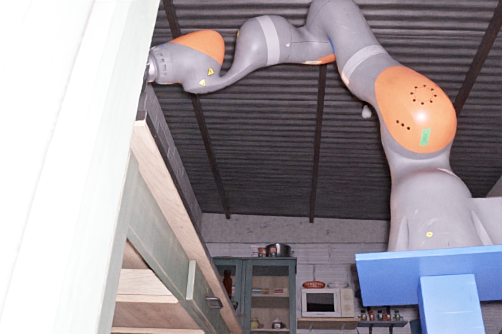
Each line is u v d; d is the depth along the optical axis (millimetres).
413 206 932
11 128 155
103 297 653
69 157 175
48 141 180
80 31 208
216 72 1224
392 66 1110
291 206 4633
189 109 3382
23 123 162
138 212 838
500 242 872
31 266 153
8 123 153
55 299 160
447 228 866
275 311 4326
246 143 3724
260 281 4483
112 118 247
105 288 660
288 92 3133
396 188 1006
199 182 4353
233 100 3268
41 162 175
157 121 3292
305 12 2537
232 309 1769
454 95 3009
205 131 3493
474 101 3050
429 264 827
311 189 4203
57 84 187
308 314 3955
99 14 215
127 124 270
